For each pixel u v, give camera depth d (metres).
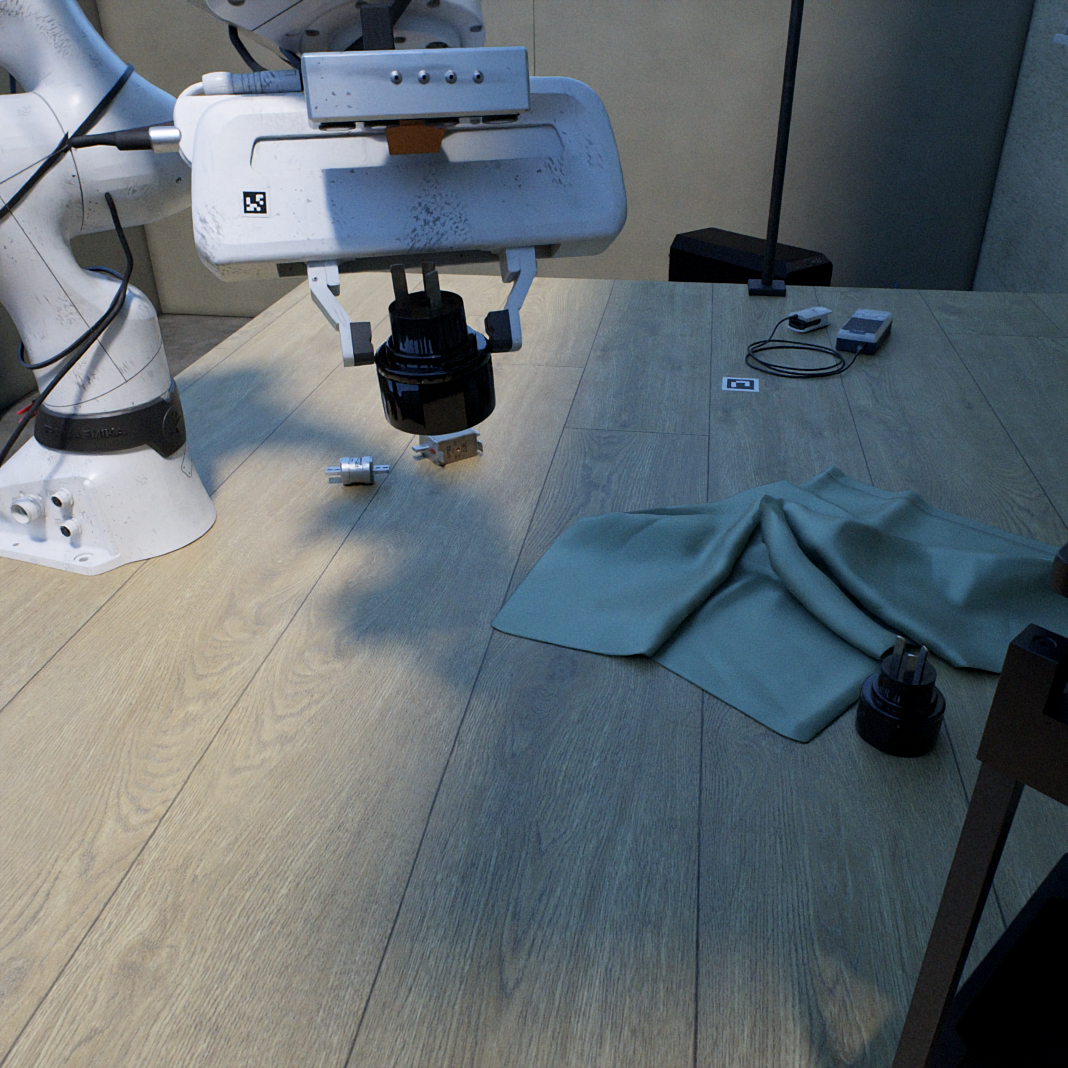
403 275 0.434
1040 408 1.175
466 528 0.936
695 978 0.513
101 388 0.823
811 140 3.334
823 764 0.651
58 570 0.878
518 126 0.453
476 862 0.582
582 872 0.575
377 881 0.571
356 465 1.004
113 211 0.776
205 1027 0.492
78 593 0.845
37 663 0.758
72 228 0.773
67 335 0.795
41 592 0.847
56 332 0.792
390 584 0.851
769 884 0.565
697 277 3.054
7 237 0.732
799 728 0.675
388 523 0.946
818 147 3.341
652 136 3.416
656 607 0.790
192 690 0.727
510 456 1.075
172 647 0.774
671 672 0.739
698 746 0.667
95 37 0.757
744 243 2.984
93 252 3.606
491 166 0.448
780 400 1.207
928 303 1.552
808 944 0.530
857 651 0.755
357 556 0.893
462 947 0.531
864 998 0.502
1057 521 0.933
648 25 3.245
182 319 4.021
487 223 0.447
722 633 0.778
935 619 0.776
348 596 0.835
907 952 0.525
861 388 1.238
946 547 0.842
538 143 0.455
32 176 0.725
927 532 0.914
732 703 0.704
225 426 1.158
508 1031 0.489
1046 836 0.594
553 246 0.478
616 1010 0.498
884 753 0.659
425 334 0.435
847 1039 0.483
